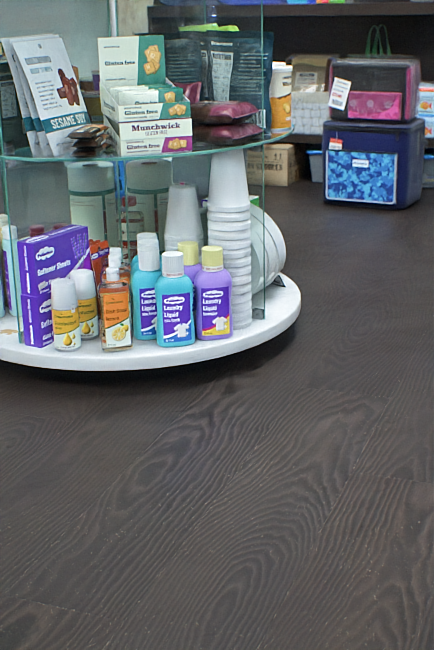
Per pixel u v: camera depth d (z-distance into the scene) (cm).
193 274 206.3
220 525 152.5
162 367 215.4
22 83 188.4
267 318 218.5
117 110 186.0
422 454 173.5
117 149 190.7
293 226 334.5
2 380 210.3
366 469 168.7
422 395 197.8
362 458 172.6
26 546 148.0
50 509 158.3
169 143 189.4
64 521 154.6
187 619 130.1
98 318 220.2
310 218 345.0
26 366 217.7
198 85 207.9
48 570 141.8
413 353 219.9
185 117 189.3
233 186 202.1
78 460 174.3
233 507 157.6
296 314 226.0
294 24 417.4
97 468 171.3
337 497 159.9
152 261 202.1
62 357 199.3
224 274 202.4
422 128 356.7
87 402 198.3
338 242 313.1
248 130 198.7
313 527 151.3
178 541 148.4
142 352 200.2
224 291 203.0
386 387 202.1
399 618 129.2
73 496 162.1
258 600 133.8
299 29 417.3
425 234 320.3
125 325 199.3
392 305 252.2
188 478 167.1
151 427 186.6
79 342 202.6
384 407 192.8
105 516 155.8
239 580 138.4
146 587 137.3
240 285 209.1
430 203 363.5
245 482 165.4
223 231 204.9
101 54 198.0
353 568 140.5
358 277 276.2
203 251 201.1
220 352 204.4
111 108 191.2
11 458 175.6
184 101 192.0
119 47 198.6
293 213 352.9
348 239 316.3
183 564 142.5
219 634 127.0
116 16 216.6
